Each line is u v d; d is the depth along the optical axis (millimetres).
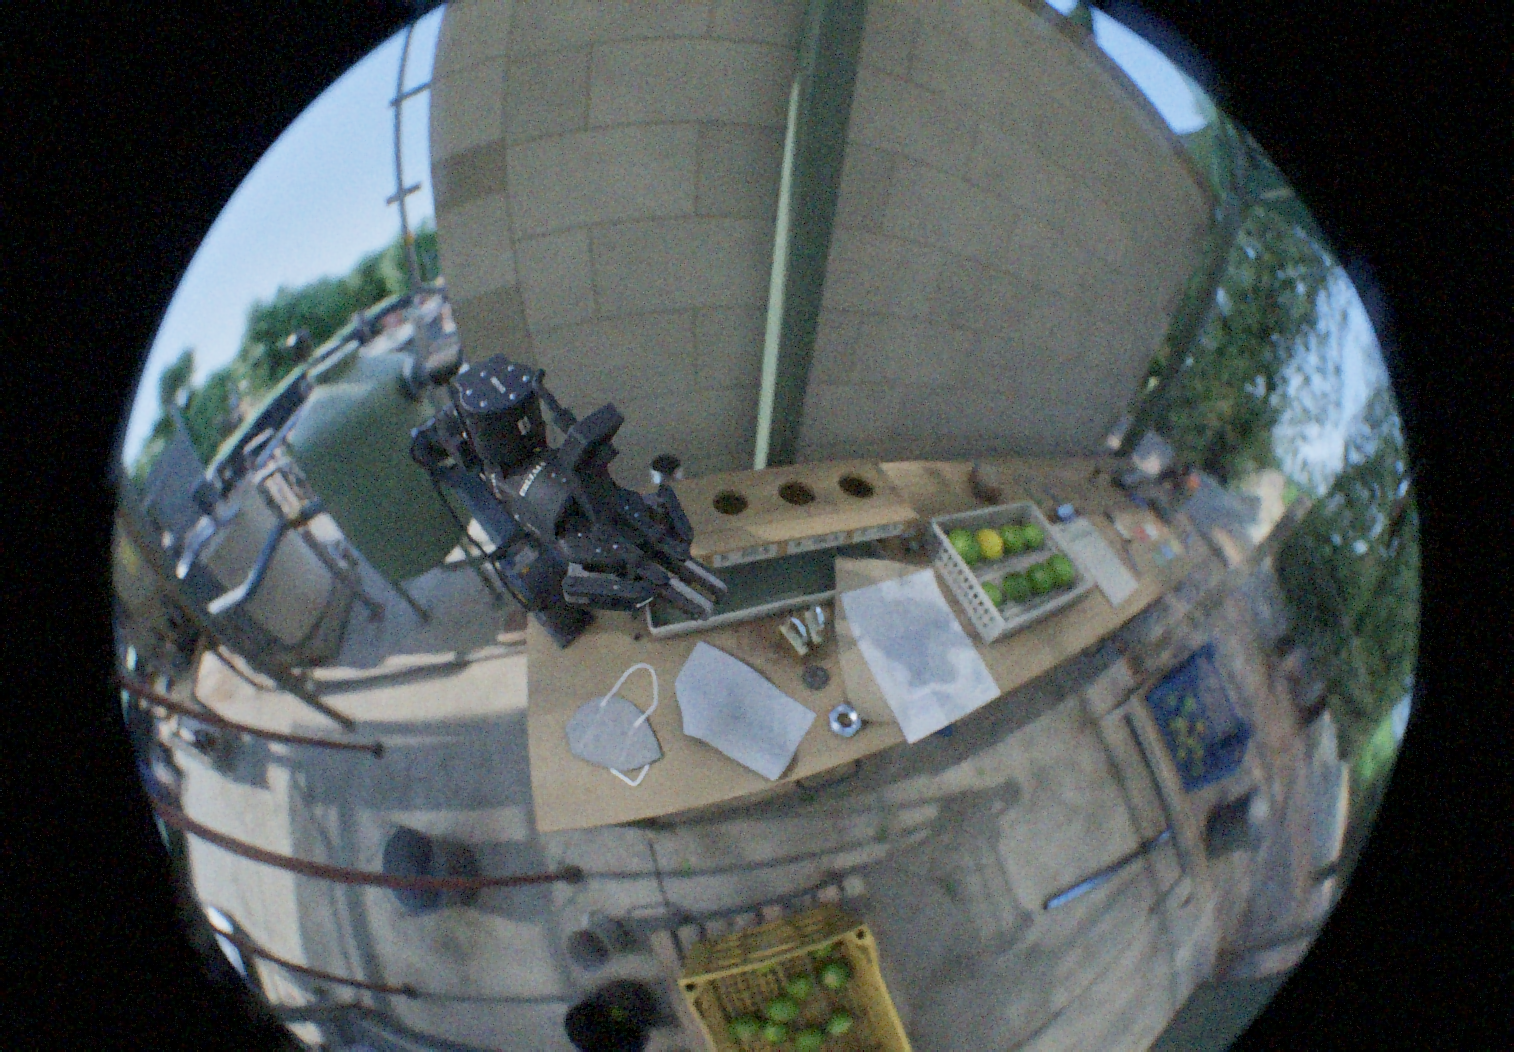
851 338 837
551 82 204
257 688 910
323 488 690
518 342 605
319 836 699
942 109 356
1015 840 1134
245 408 4799
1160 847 994
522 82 178
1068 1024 542
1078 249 651
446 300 3960
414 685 1265
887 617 682
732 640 634
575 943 752
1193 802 830
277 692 984
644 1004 678
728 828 1156
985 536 757
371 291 9577
